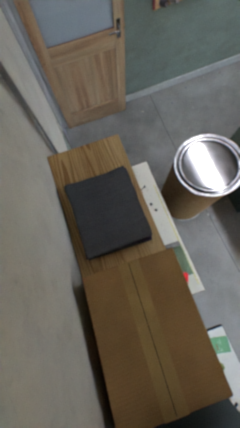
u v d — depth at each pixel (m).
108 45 2.109
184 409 0.385
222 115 2.893
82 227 0.577
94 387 0.403
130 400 0.391
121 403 0.390
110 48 2.142
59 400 0.269
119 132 2.880
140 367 0.403
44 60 2.020
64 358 0.317
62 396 0.279
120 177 0.620
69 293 0.430
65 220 0.620
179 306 0.429
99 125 2.922
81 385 0.347
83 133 2.893
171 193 2.018
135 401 0.390
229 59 3.040
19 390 0.205
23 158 0.449
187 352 0.408
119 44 2.141
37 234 0.369
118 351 0.411
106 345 0.415
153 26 2.253
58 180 0.661
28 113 0.612
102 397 0.430
